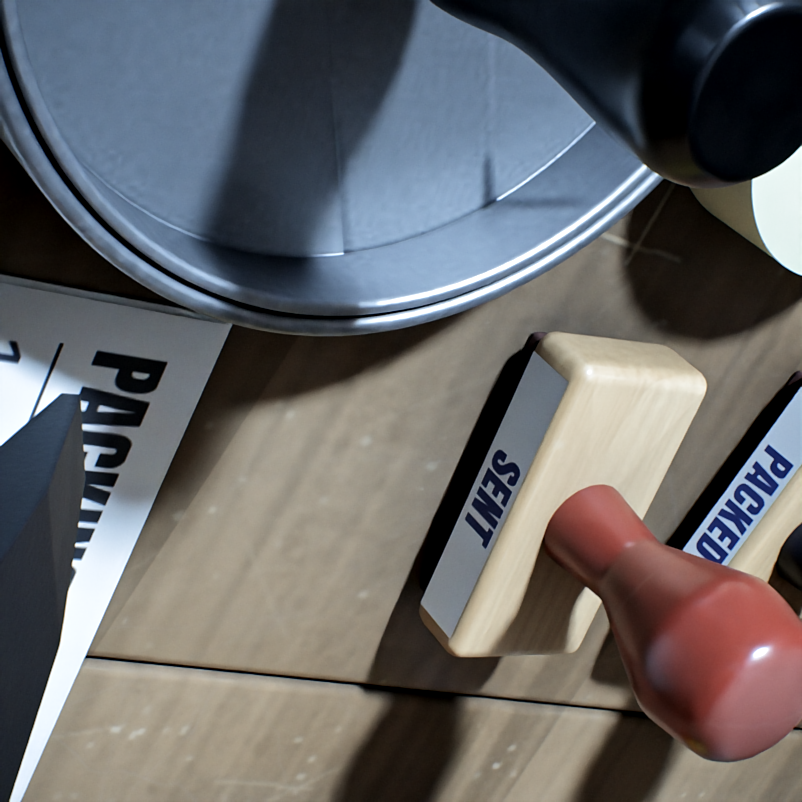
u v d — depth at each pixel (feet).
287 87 0.737
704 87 0.530
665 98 0.535
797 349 1.055
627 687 1.155
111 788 0.950
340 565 0.949
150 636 0.904
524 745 1.130
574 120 0.830
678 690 0.823
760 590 0.841
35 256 0.748
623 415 0.911
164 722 0.944
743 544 1.043
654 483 0.956
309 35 0.729
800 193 0.882
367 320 0.773
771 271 1.004
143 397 0.814
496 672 1.073
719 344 1.015
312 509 0.915
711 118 0.540
